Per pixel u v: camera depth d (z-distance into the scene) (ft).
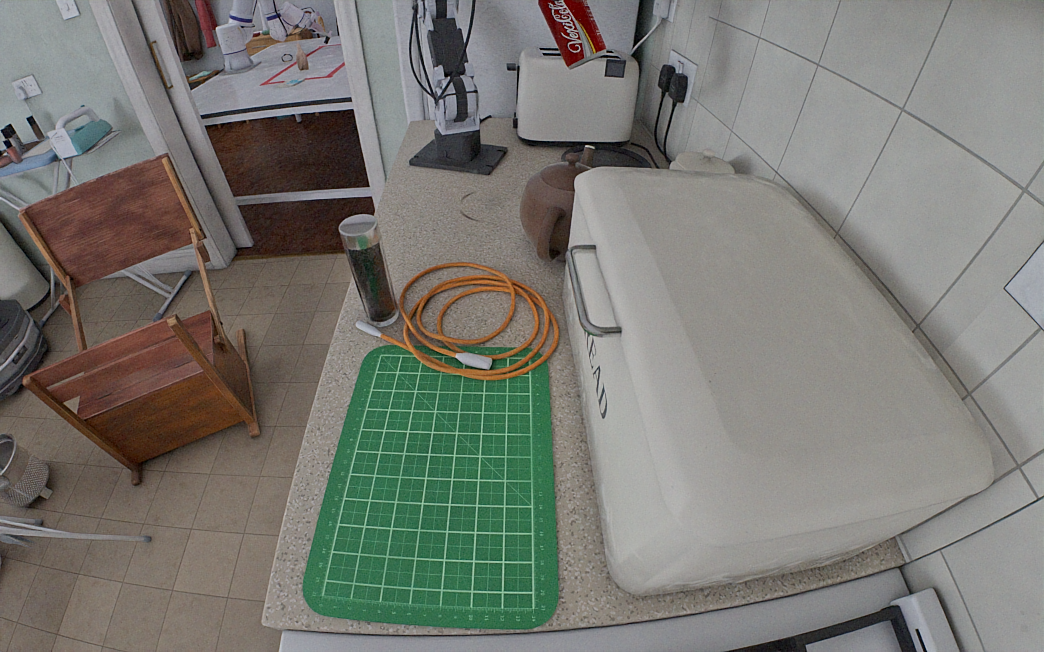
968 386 0.912
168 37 4.474
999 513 0.787
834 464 0.687
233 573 3.552
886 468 0.678
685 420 0.764
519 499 1.246
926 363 0.858
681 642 0.998
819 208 1.506
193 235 4.595
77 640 2.874
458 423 1.424
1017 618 0.680
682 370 0.840
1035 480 0.701
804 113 1.518
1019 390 0.762
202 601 3.336
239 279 6.555
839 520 0.648
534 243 1.997
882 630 0.959
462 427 1.414
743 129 1.979
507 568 1.107
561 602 1.053
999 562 0.763
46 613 2.969
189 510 3.936
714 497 0.663
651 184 1.374
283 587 1.046
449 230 2.226
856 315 0.958
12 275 5.518
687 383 0.818
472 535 1.169
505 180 2.623
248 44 10.143
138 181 4.041
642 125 3.386
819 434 0.727
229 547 3.720
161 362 3.968
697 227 1.199
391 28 4.416
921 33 0.920
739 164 2.055
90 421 3.507
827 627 0.949
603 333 0.962
